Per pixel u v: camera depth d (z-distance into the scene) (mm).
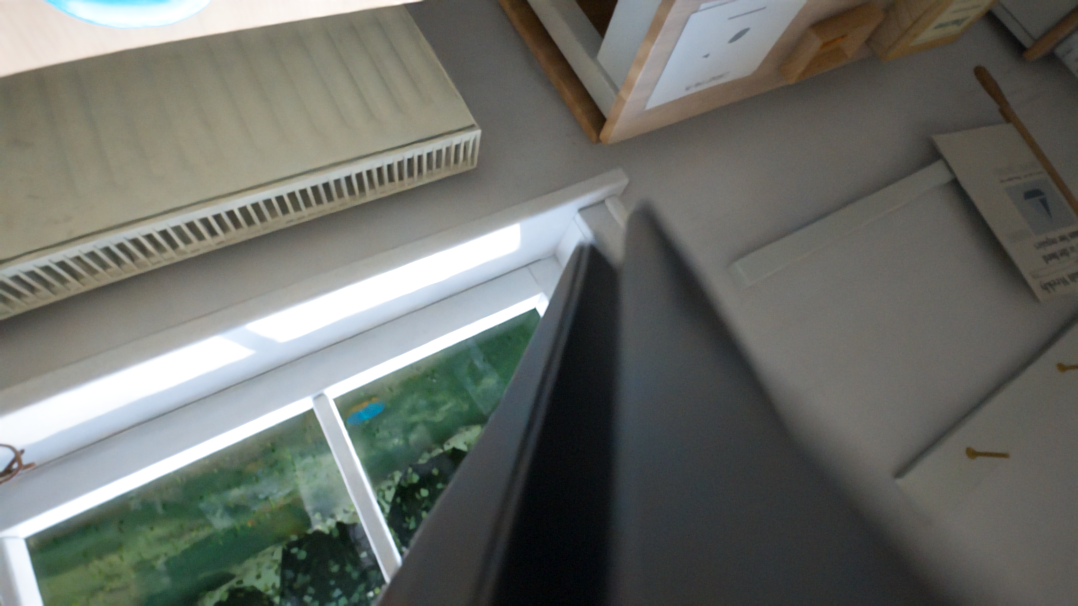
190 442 634
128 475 609
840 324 778
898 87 1042
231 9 312
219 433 644
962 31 915
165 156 527
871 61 1056
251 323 553
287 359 682
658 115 737
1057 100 1166
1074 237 926
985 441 731
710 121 888
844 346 763
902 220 894
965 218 932
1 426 482
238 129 556
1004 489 727
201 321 538
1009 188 936
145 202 504
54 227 477
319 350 766
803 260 811
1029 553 697
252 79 584
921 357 786
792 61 779
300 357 757
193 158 538
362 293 621
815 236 797
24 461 563
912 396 755
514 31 870
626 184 742
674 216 790
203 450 661
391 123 601
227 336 550
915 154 971
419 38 670
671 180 817
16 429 500
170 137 536
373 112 608
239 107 573
